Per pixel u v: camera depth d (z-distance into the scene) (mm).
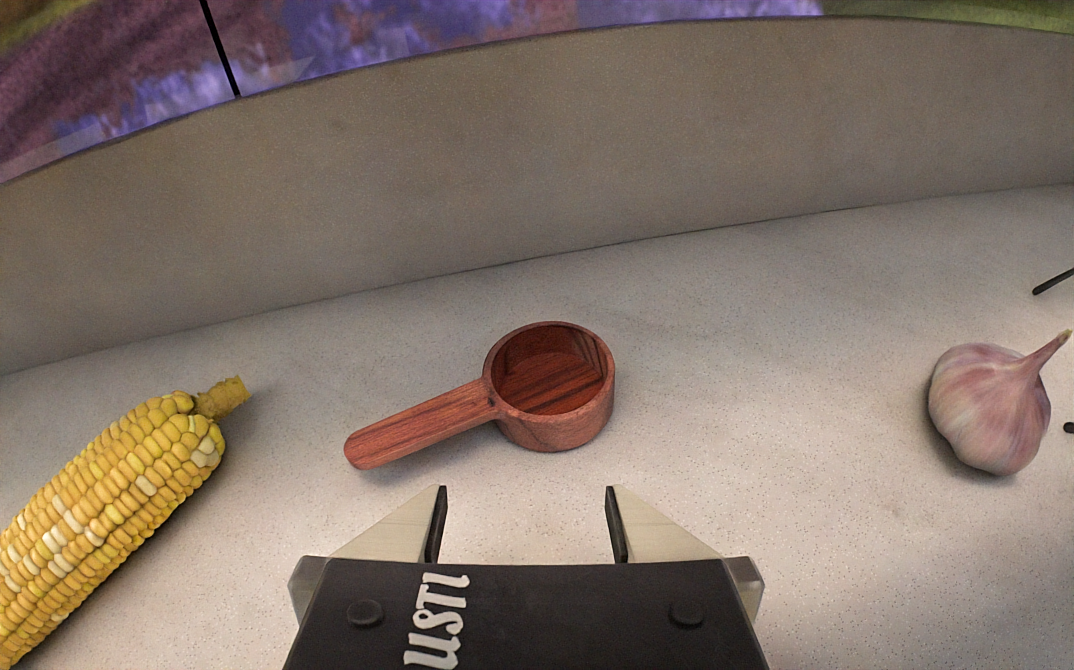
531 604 98
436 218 286
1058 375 231
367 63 226
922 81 264
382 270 304
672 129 270
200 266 278
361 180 263
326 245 285
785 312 276
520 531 216
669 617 94
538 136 263
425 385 266
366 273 303
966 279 280
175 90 214
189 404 224
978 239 301
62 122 208
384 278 308
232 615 198
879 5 234
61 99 200
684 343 269
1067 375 230
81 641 189
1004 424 182
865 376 246
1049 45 249
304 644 86
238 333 301
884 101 272
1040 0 231
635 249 315
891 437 224
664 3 227
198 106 222
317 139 243
